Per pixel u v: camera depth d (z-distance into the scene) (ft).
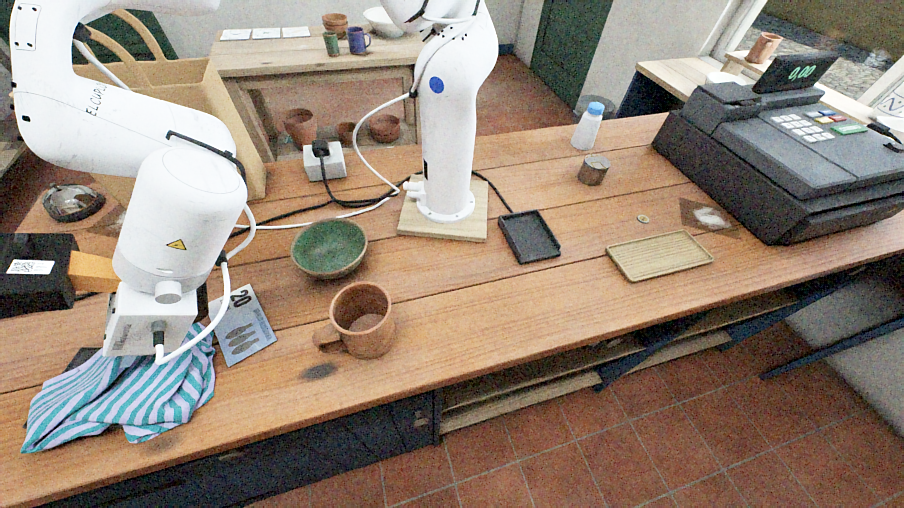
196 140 0.958
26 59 0.742
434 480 3.835
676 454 4.122
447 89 1.495
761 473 4.038
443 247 2.106
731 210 2.410
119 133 0.852
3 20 7.591
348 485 3.768
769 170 2.158
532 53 10.855
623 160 2.806
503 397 4.135
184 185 0.837
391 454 3.584
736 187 2.346
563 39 9.312
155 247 0.910
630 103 6.200
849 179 2.020
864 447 4.278
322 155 2.318
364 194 2.385
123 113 0.857
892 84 4.063
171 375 1.435
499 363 1.651
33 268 0.886
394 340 1.668
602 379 4.313
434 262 2.027
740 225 2.367
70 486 1.269
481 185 2.432
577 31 8.716
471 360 1.651
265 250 2.024
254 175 2.182
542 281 1.975
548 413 4.350
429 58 1.424
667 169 2.753
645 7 6.666
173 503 2.453
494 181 2.548
